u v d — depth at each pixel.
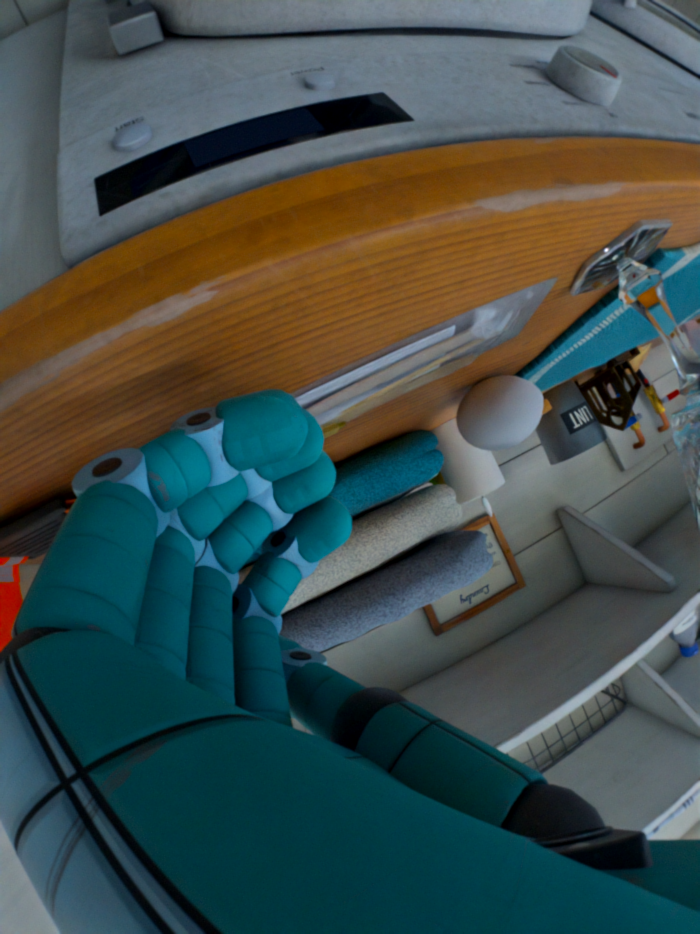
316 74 0.136
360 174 0.090
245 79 0.142
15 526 0.133
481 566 0.335
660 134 0.152
